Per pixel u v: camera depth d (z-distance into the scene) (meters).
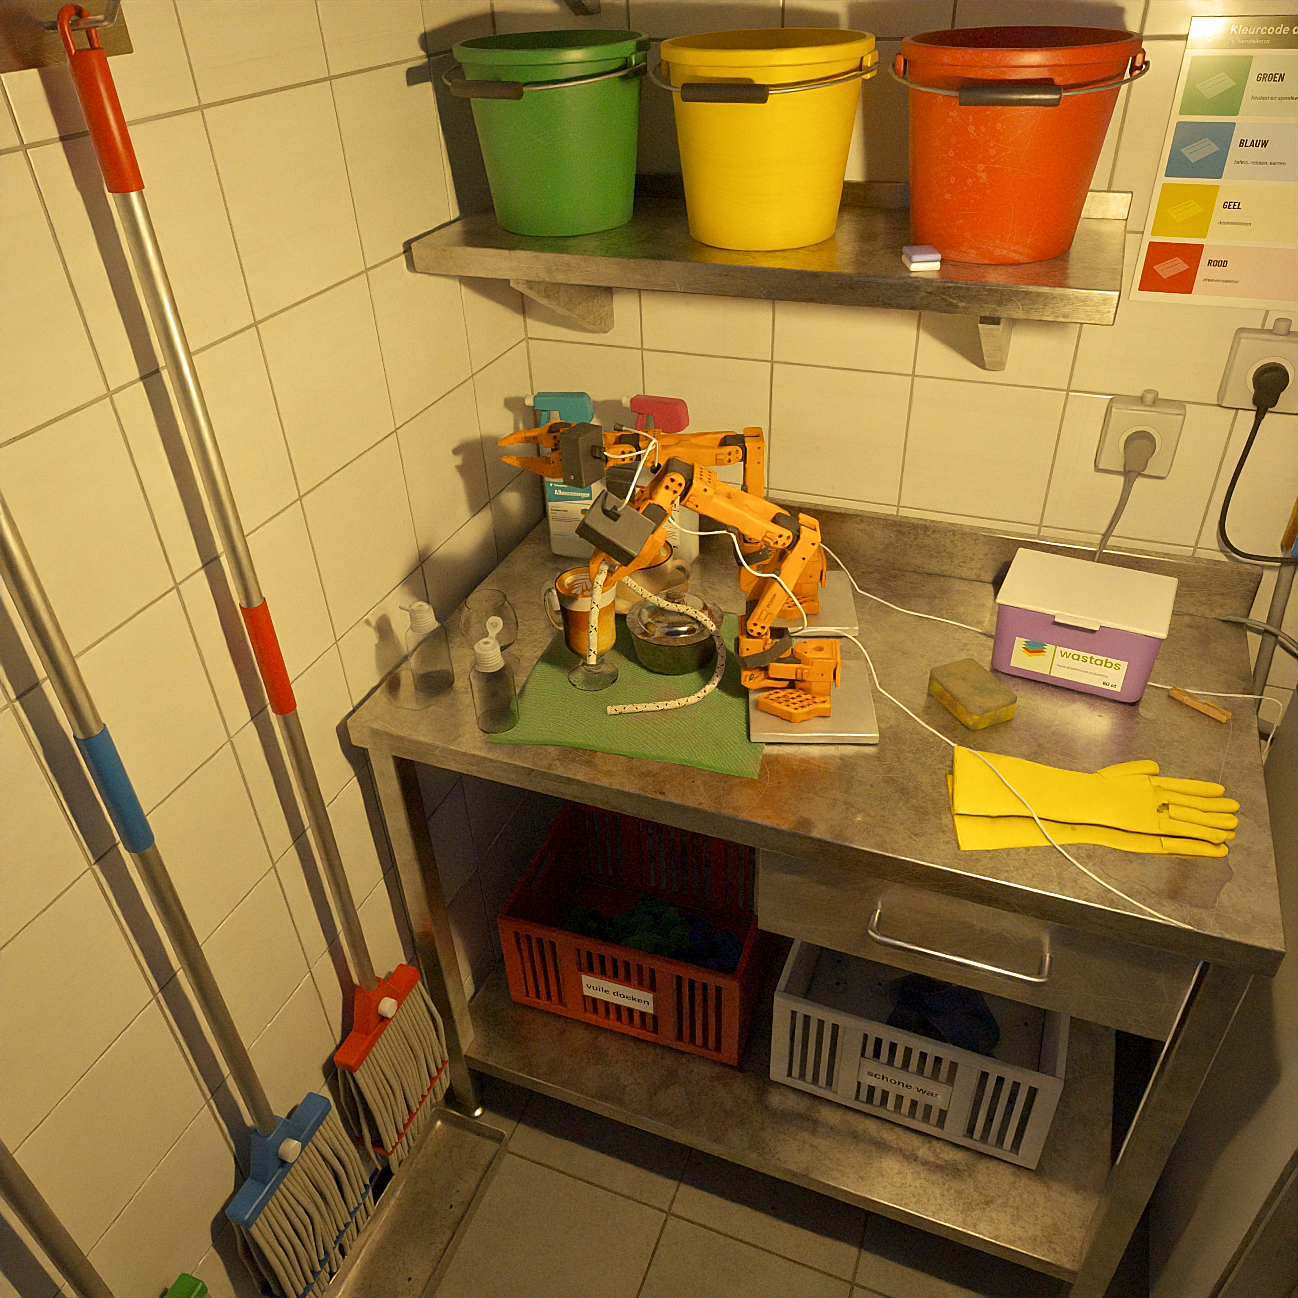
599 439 1.252
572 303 1.402
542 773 1.222
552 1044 1.713
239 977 1.245
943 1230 1.464
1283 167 1.141
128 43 0.862
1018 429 1.411
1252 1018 1.300
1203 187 1.179
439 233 1.292
